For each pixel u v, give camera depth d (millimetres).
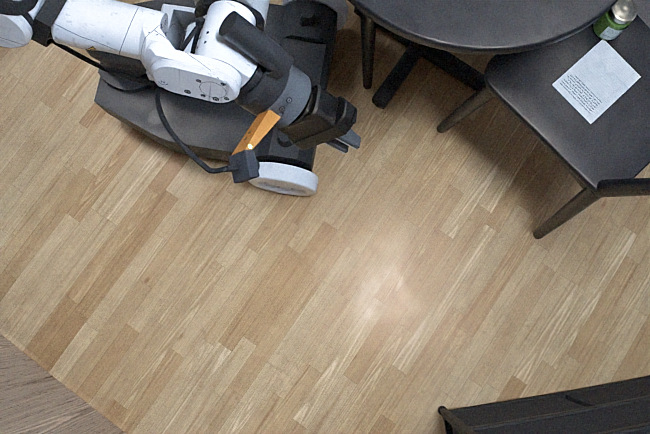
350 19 1822
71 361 1644
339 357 1646
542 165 1742
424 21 1026
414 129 1761
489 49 1019
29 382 1398
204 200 1723
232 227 1709
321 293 1676
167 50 686
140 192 1727
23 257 1694
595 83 1317
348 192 1727
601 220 1713
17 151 1748
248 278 1684
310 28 1589
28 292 1677
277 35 1631
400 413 1620
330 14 1615
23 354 1527
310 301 1673
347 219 1714
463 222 1712
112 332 1658
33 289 1678
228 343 1653
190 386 1633
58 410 1365
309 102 799
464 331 1659
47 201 1722
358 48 1805
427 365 1643
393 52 1803
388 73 1791
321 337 1655
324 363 1643
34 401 1324
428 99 1777
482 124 1763
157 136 1581
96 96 1600
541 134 1292
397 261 1692
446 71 1762
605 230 1708
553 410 1404
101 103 1597
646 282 1682
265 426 1614
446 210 1718
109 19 689
